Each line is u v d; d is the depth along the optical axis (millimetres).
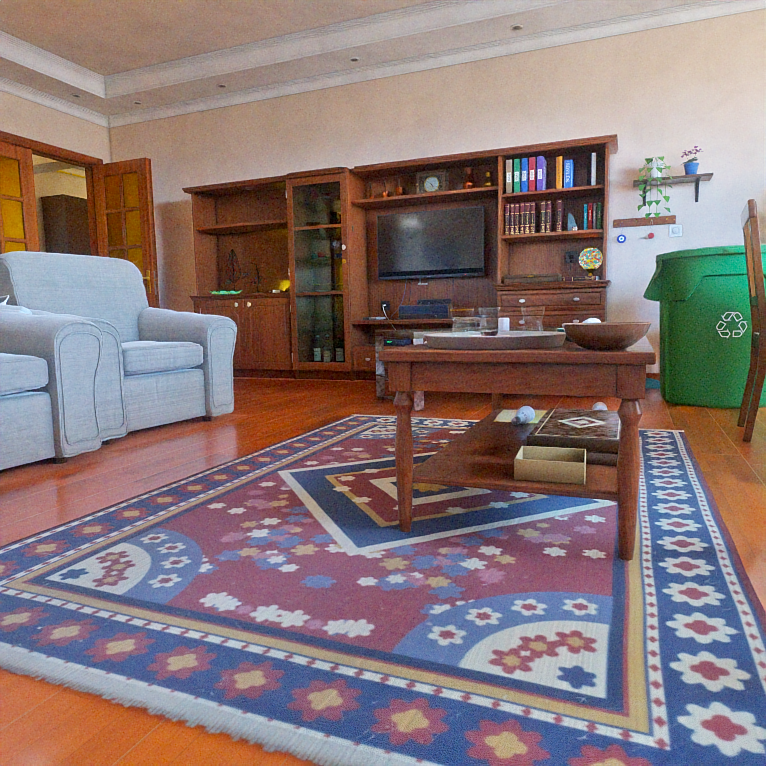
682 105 4181
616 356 1209
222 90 5418
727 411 3132
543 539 1404
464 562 1283
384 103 4994
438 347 1445
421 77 4852
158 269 6087
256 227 5336
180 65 5127
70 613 1092
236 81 5219
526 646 955
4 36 4573
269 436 2718
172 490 1850
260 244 5563
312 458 2252
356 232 4954
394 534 1457
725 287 3137
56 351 2169
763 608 1050
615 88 4328
